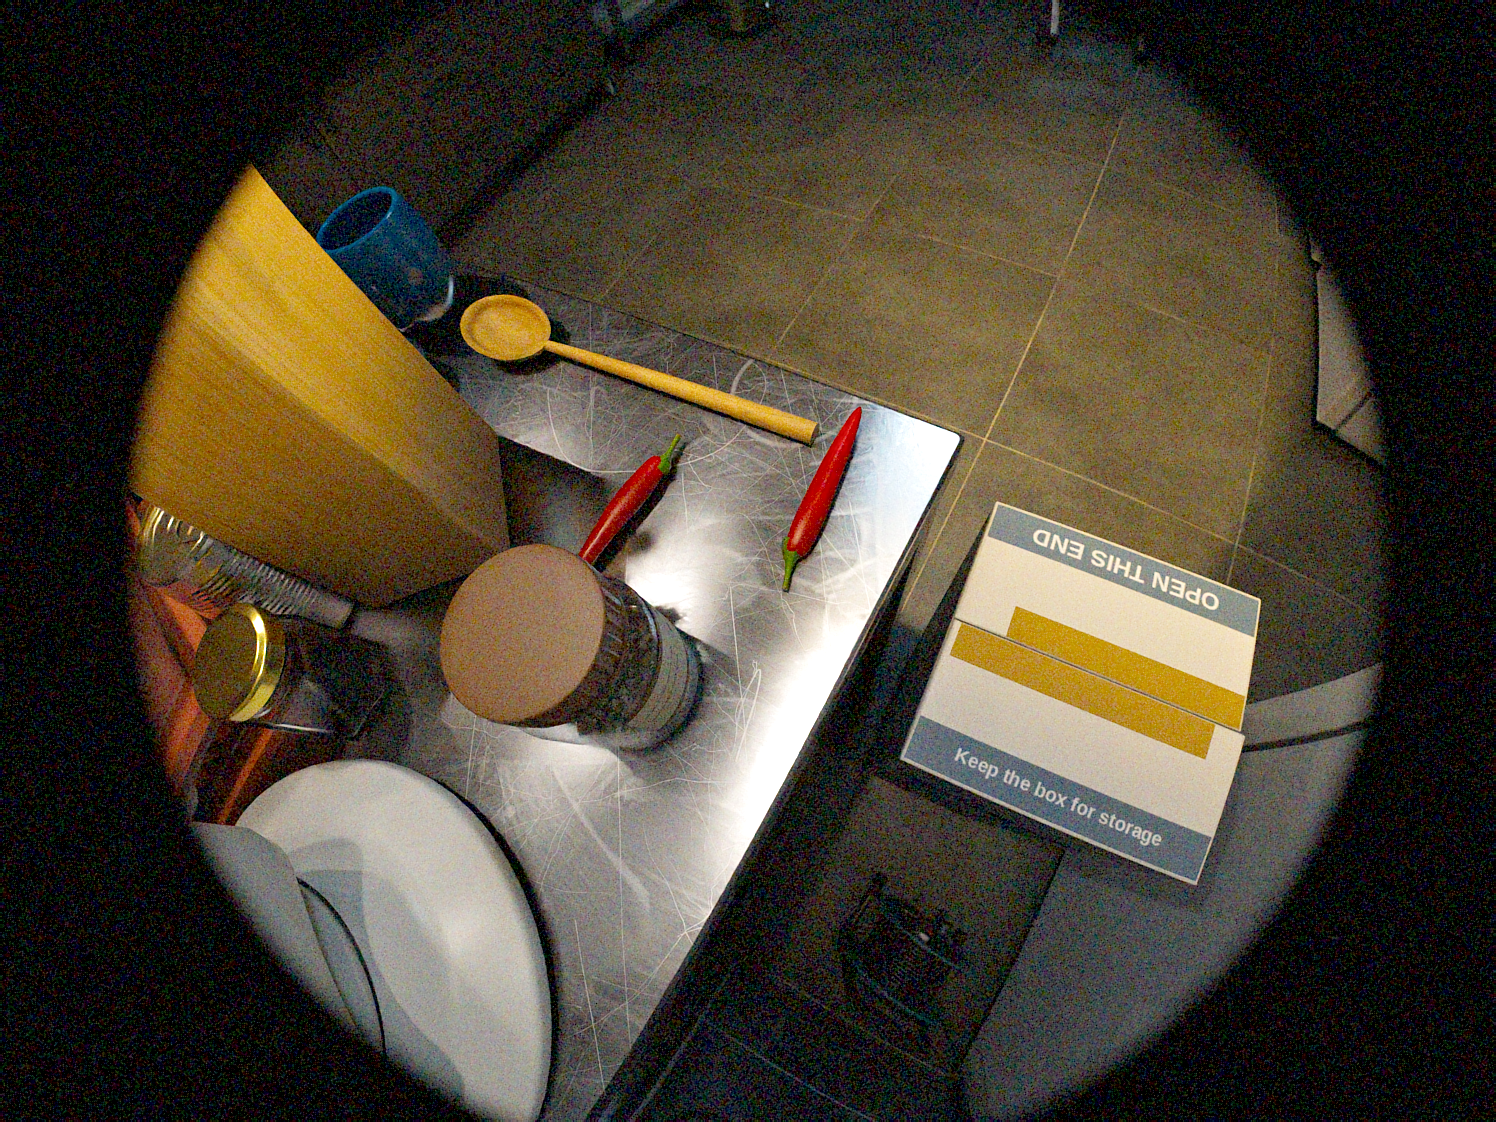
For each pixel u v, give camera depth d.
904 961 0.763
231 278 0.161
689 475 0.336
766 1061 0.658
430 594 0.330
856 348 1.442
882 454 0.323
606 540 0.315
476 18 1.487
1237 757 0.304
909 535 0.301
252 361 0.167
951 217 1.589
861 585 0.294
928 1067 0.838
